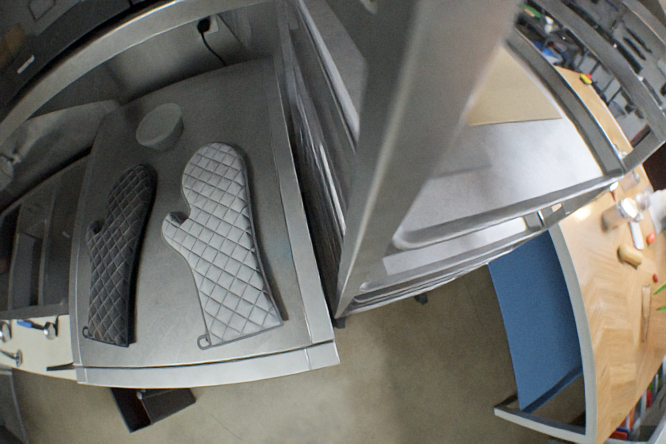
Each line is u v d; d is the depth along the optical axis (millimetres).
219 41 586
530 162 268
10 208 595
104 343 340
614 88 1967
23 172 559
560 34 1439
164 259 411
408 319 1382
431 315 1390
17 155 442
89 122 604
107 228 398
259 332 357
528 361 1052
